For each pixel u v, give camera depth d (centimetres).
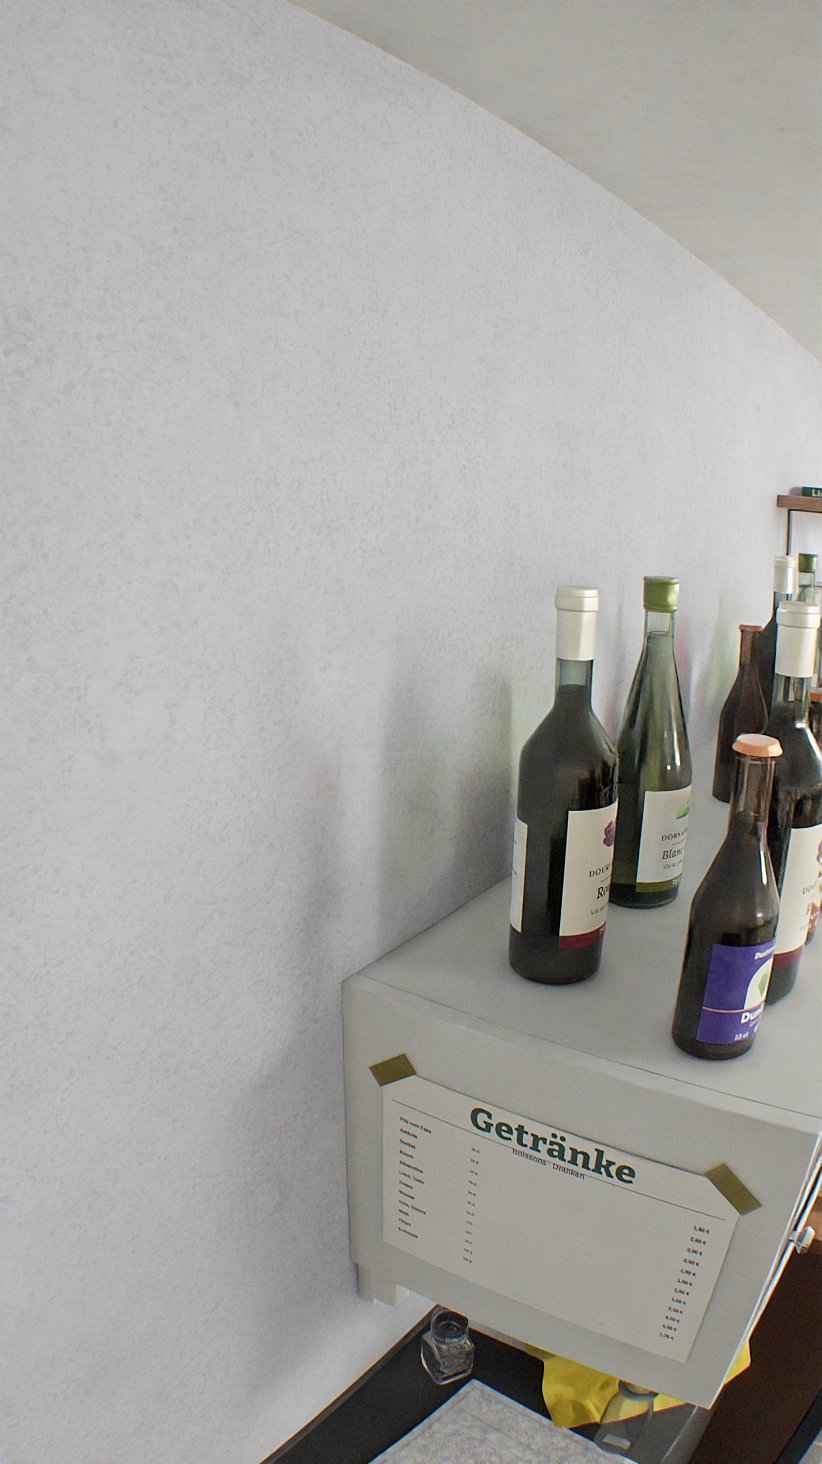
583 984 69.2
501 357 75.8
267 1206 66.0
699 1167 54.1
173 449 49.5
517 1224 64.0
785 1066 56.4
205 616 53.6
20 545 42.5
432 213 64.8
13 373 40.1
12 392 40.3
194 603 52.7
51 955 47.2
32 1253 46.8
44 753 45.6
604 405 93.6
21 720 44.1
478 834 84.0
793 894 62.3
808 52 48.7
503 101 66.2
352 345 60.1
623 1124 57.1
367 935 71.9
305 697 62.0
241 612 55.9
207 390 50.6
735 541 139.8
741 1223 52.7
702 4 44.9
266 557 57.0
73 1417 49.5
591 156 78.5
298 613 60.2
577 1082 58.7
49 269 40.3
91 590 46.6
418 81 60.5
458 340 70.2
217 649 54.8
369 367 62.0
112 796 49.7
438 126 63.5
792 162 72.0
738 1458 128.1
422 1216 70.0
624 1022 63.6
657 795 79.0
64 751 46.6
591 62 56.8
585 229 85.7
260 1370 68.0
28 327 40.2
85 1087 50.0
